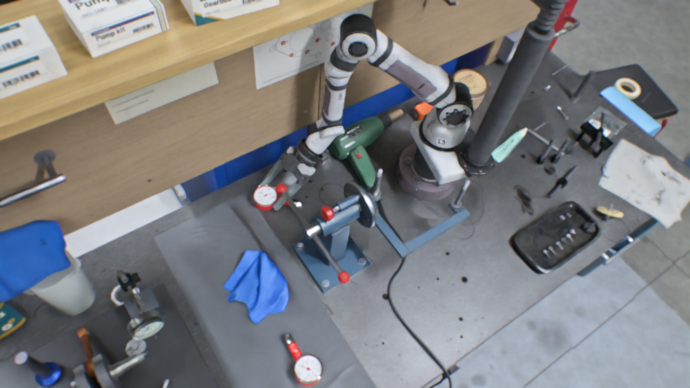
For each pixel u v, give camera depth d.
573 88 1.660
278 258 1.248
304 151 1.233
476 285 1.255
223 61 0.991
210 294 1.185
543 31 0.886
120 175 1.063
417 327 1.185
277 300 1.173
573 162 1.492
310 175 1.279
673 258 2.398
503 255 1.306
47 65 0.628
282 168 1.394
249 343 1.132
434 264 1.276
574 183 1.450
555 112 1.595
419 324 1.189
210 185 1.625
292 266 1.240
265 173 1.381
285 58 1.083
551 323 2.174
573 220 1.377
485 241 1.324
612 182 1.462
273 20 0.743
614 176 1.474
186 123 1.060
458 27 1.393
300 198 1.347
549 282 1.276
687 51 3.232
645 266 2.362
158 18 0.691
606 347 2.137
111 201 1.107
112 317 1.078
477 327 1.197
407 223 1.333
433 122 1.215
